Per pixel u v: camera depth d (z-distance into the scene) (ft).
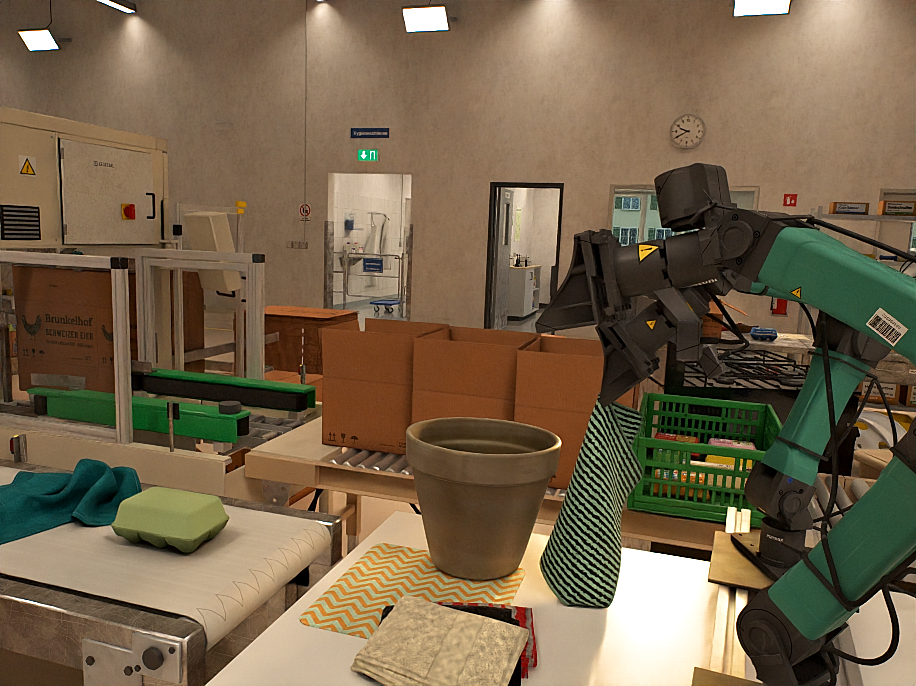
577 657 3.039
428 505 3.635
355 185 42.198
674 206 2.472
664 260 2.478
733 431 7.725
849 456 8.286
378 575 3.678
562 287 2.625
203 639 3.012
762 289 3.269
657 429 7.960
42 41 37.400
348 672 2.874
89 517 3.957
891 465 1.939
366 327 8.614
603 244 2.526
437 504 3.575
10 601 3.167
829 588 2.104
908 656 3.145
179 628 2.979
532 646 3.014
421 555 3.925
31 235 8.524
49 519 3.970
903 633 3.333
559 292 2.639
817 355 3.548
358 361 7.521
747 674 2.966
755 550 3.732
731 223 2.253
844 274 2.034
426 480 3.587
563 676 2.904
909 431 1.854
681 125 29.348
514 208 41.187
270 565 3.574
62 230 9.512
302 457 7.365
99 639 3.036
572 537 3.463
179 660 2.897
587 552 3.429
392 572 3.716
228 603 3.226
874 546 2.009
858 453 10.092
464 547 3.581
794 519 3.441
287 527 4.001
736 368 9.353
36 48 37.847
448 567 3.672
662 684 2.877
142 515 3.629
